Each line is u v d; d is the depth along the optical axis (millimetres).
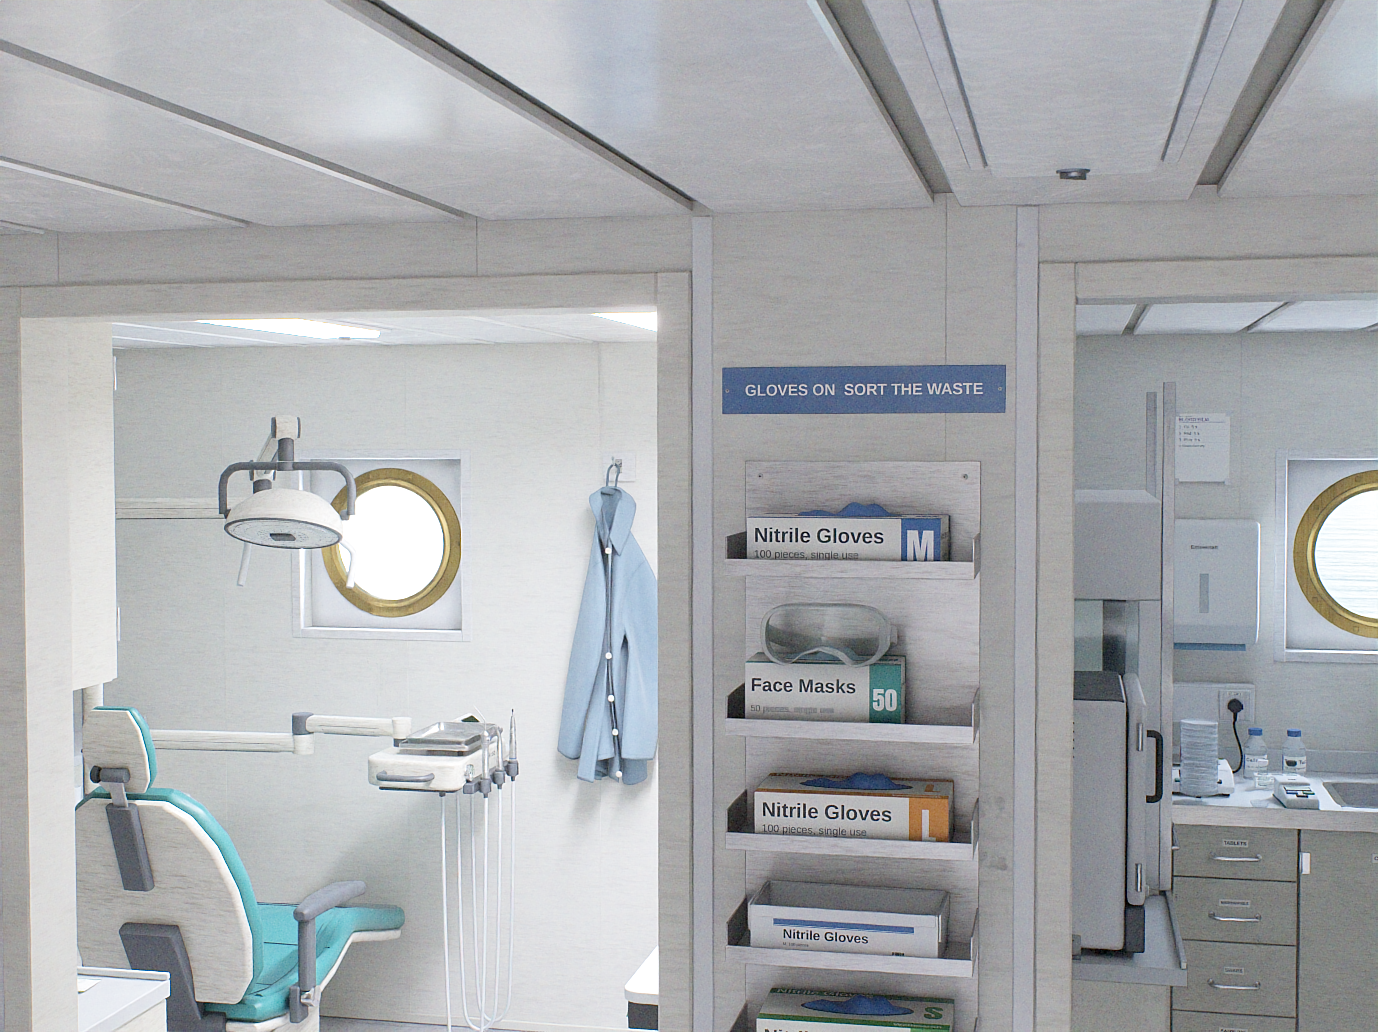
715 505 2278
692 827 2299
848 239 2228
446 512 5504
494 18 1204
